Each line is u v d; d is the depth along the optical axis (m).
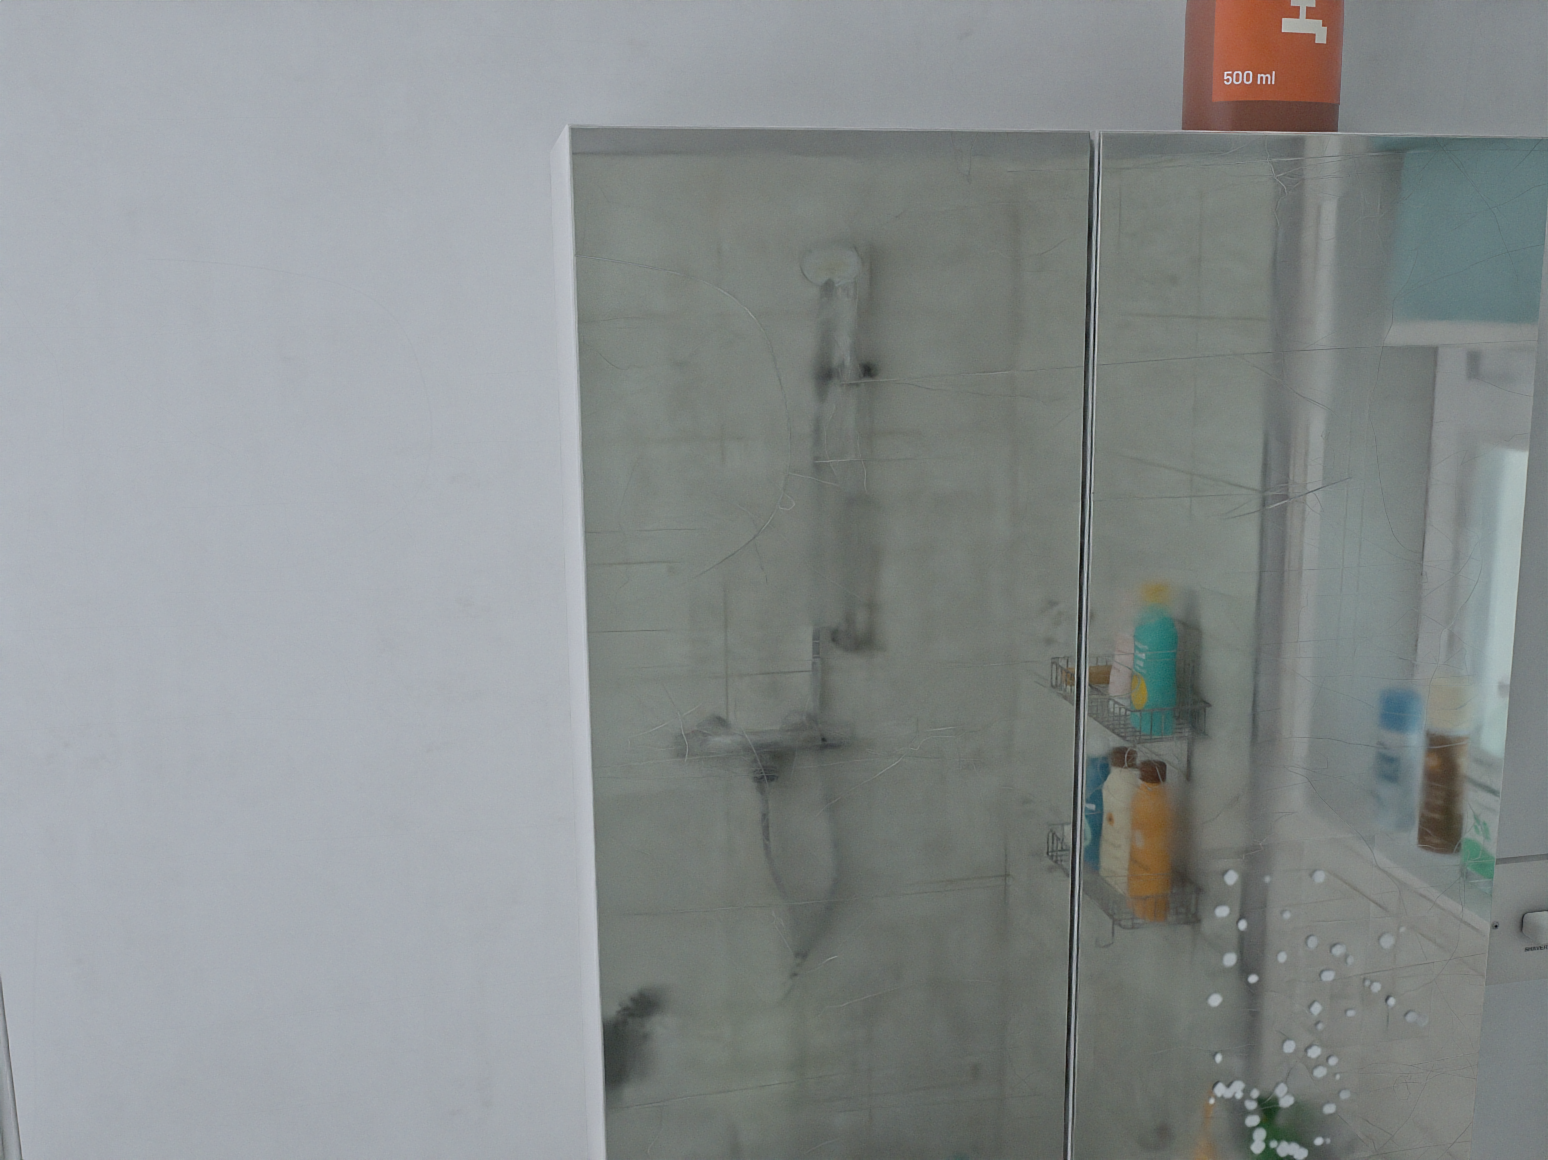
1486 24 0.906
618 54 0.811
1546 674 0.996
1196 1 0.803
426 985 0.883
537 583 0.854
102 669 0.816
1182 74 0.874
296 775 0.846
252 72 0.777
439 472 0.832
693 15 0.815
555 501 0.848
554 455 0.843
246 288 0.796
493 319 0.823
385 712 0.850
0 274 0.771
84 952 0.841
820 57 0.832
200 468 0.807
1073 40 0.858
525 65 0.803
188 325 0.793
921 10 0.839
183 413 0.800
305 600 0.830
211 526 0.814
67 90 0.762
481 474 0.837
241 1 0.770
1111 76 0.866
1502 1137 1.058
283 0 0.774
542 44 0.803
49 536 0.798
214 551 0.816
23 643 0.805
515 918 0.886
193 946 0.852
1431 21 0.899
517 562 0.849
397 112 0.795
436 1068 0.893
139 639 0.817
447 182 0.806
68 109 0.763
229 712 0.833
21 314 0.776
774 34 0.825
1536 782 1.010
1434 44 0.902
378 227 0.803
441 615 0.846
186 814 0.838
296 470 0.817
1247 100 0.794
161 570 0.813
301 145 0.788
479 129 0.804
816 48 0.831
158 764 0.830
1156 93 0.873
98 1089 0.856
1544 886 1.014
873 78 0.840
